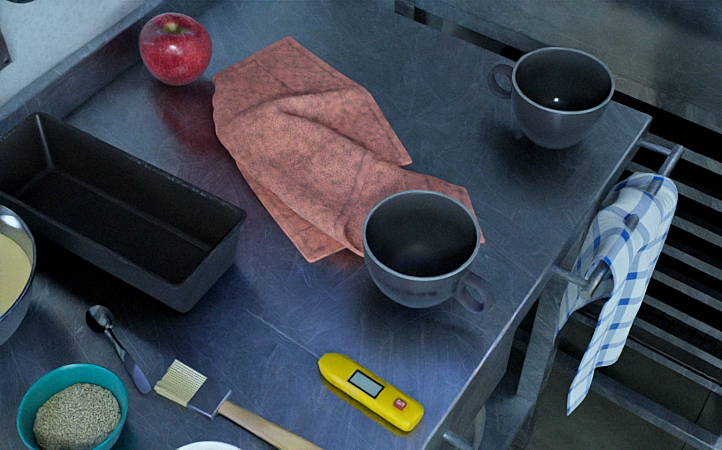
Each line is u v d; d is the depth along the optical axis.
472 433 1.576
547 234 1.060
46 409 0.876
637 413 1.839
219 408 0.903
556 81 1.176
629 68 1.318
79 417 0.870
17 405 0.914
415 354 0.953
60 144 1.096
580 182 1.114
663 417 1.808
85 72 1.184
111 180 1.079
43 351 0.955
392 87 1.228
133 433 0.894
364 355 0.953
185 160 1.138
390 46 1.285
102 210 1.082
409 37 1.298
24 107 1.121
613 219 1.099
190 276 0.928
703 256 1.599
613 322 1.215
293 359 0.949
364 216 1.067
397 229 1.016
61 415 0.874
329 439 0.890
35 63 1.136
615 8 1.271
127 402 0.859
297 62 1.255
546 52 1.149
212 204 1.002
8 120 1.108
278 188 1.077
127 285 1.011
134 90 1.223
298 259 1.036
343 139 1.119
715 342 1.727
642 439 1.872
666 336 1.733
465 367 0.943
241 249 1.045
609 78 1.114
